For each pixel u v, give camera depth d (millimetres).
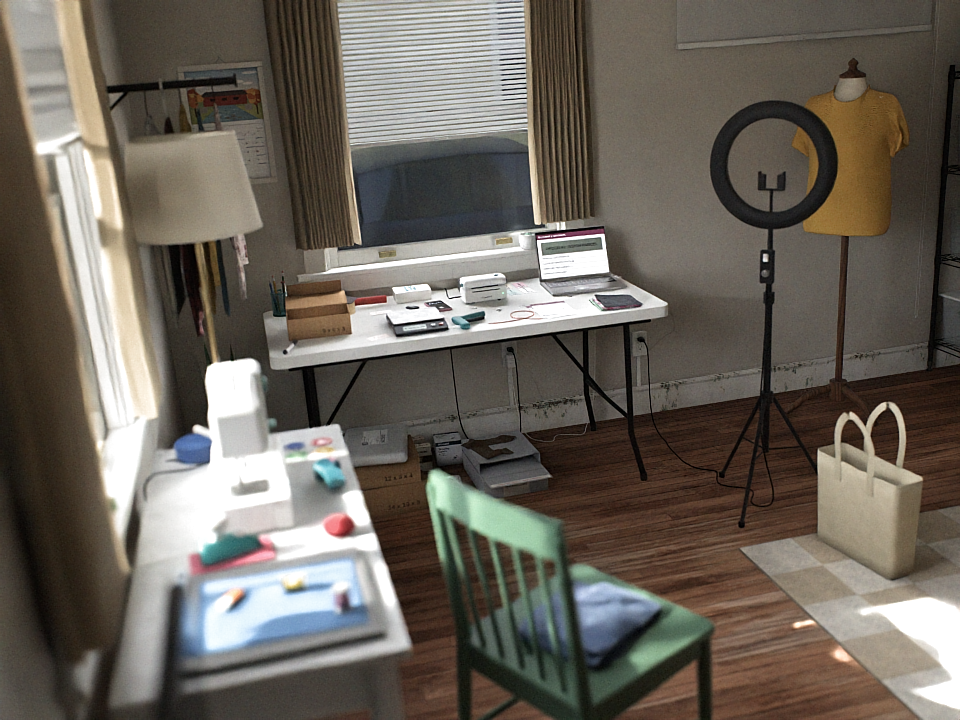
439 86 4047
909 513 3086
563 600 1860
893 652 2796
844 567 3250
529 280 4306
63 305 1483
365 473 3776
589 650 2091
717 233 4552
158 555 2077
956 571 3179
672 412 4704
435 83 4028
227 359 4169
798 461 4078
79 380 1519
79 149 2356
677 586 3220
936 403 4582
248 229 2752
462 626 2210
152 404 2444
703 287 4614
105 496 1648
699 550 3434
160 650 1069
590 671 2075
